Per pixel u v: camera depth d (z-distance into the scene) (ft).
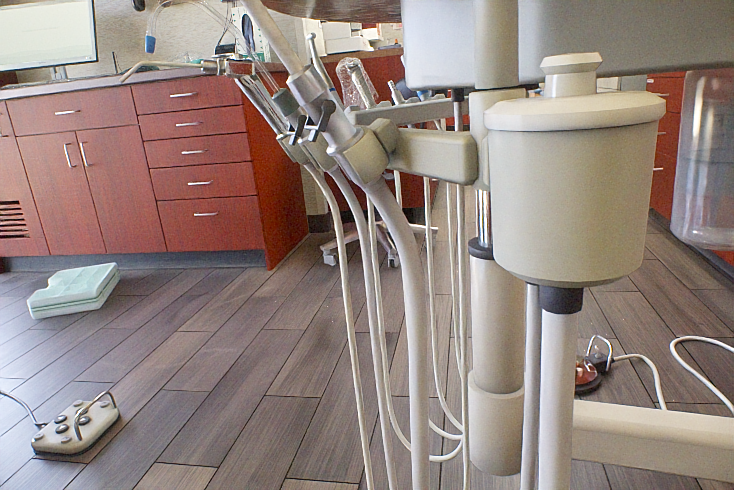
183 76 6.288
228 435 3.722
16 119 7.060
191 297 6.433
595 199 0.708
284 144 1.685
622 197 0.711
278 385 4.303
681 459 2.087
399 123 2.596
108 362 4.975
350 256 7.388
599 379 3.860
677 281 5.506
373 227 2.636
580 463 3.126
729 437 2.022
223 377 4.509
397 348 4.711
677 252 6.316
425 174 1.176
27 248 7.771
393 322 5.229
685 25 1.095
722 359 4.026
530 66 1.213
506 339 2.190
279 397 4.131
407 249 1.357
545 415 0.892
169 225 7.125
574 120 0.670
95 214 7.314
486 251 2.077
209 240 7.075
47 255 8.029
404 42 1.689
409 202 8.486
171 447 3.649
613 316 4.893
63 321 6.074
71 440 3.671
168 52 8.260
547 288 0.810
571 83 0.741
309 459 3.399
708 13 1.079
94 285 6.642
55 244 7.637
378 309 2.787
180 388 4.399
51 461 3.613
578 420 2.228
